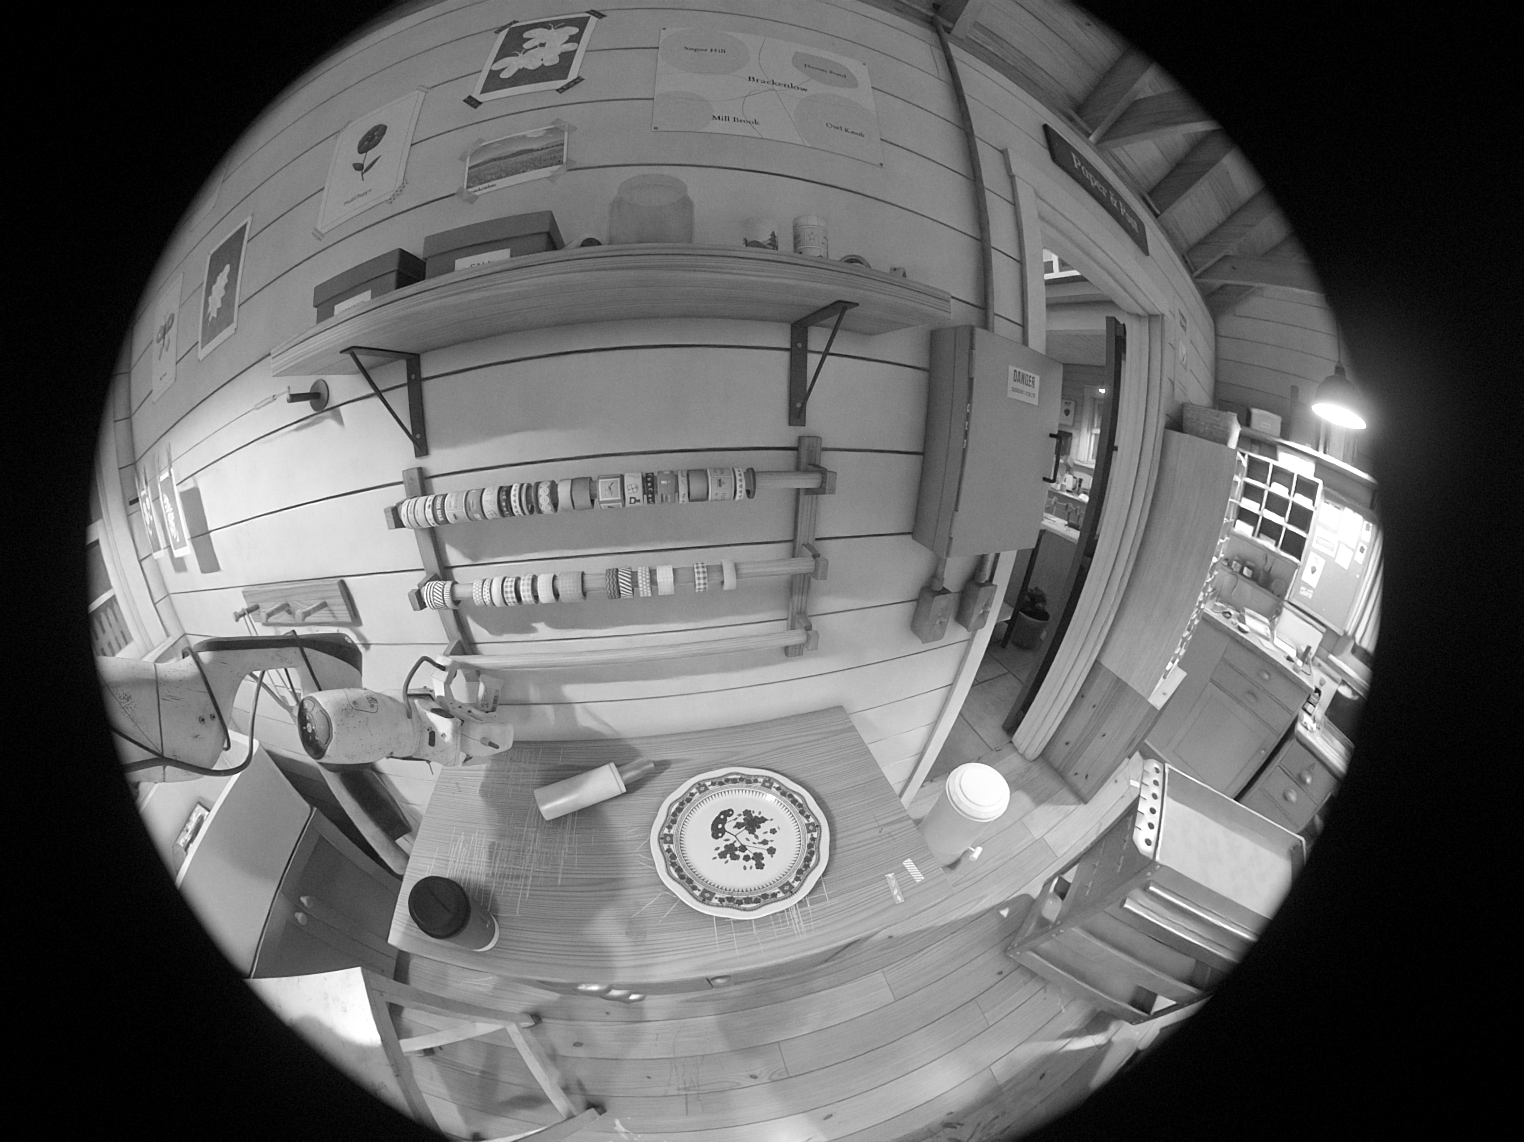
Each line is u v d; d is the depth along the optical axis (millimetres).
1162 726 996
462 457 418
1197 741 755
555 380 414
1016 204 389
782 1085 310
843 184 365
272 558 355
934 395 506
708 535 539
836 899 366
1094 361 2556
